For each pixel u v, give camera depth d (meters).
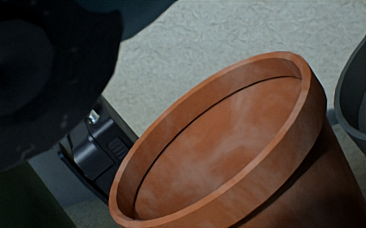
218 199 0.384
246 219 0.397
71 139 0.523
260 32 0.569
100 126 0.502
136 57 0.628
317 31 0.550
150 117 0.664
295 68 0.445
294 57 0.440
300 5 0.542
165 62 0.620
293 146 0.391
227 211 0.388
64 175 0.758
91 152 0.503
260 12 0.558
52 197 0.572
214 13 0.573
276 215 0.401
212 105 0.497
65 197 0.780
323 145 0.416
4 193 0.505
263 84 0.479
